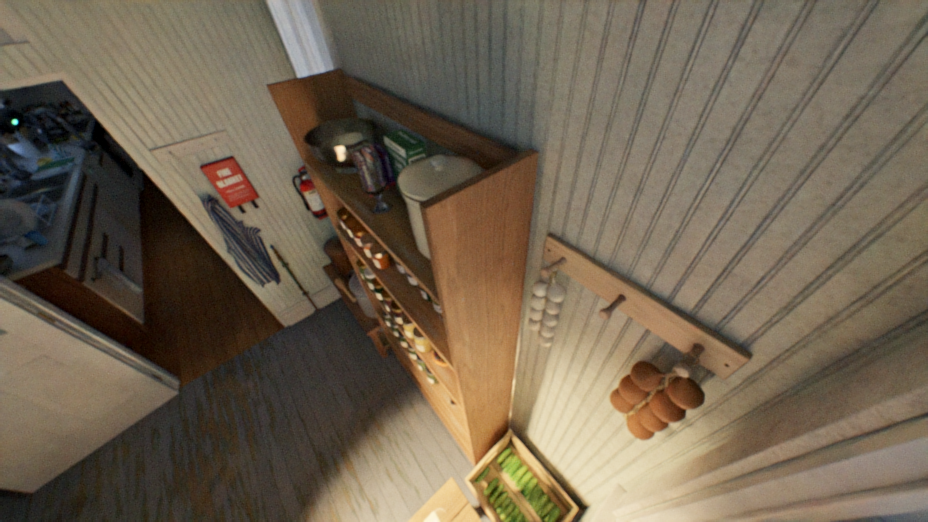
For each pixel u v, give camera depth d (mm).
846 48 282
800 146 336
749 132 363
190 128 1658
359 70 1103
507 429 1860
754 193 388
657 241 524
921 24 249
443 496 1224
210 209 1813
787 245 387
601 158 529
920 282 317
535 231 768
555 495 1591
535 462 1569
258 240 2186
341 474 1919
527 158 582
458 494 1226
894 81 271
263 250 2246
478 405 1205
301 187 2099
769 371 483
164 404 2289
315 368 2434
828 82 300
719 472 474
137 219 3808
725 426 603
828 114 310
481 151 710
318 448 2029
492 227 625
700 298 513
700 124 396
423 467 1924
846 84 292
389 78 964
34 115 3102
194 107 1626
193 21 1472
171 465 2001
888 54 267
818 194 343
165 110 1563
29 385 1704
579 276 699
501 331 957
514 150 646
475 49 631
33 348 1647
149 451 2067
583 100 504
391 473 1910
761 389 508
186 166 1728
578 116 524
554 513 1504
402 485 1863
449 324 716
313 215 2269
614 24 417
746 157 377
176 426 2173
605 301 695
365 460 1967
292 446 2045
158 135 1592
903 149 285
